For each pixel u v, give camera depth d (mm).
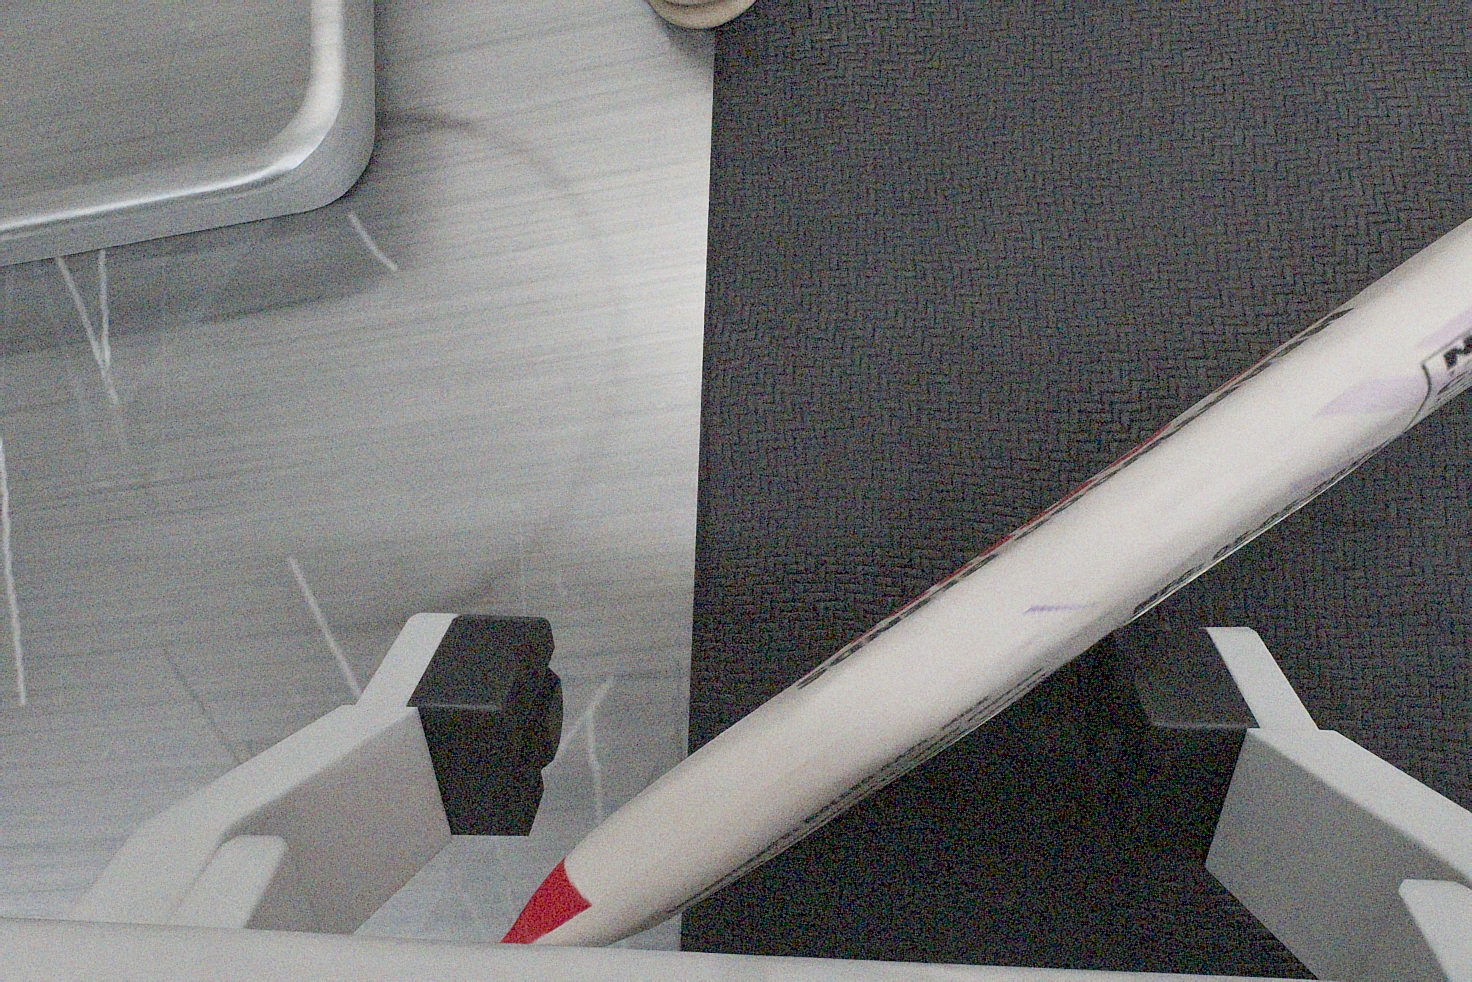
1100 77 137
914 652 88
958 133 139
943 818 124
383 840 92
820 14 146
